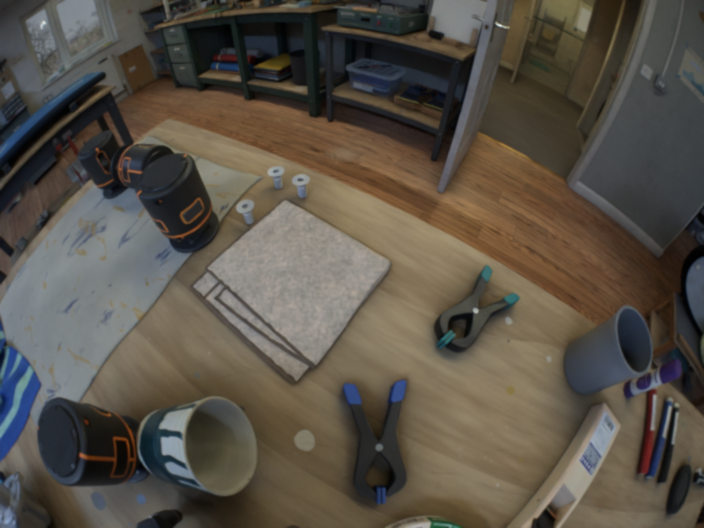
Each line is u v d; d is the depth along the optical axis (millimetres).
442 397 258
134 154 357
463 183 1681
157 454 158
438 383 266
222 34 2338
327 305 305
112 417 192
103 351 275
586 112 2139
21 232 1590
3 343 248
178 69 2462
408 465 224
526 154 1924
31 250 367
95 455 138
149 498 191
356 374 274
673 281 1261
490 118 2209
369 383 269
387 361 280
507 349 281
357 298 306
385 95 1809
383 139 1917
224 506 199
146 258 348
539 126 2247
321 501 207
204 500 200
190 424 229
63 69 1809
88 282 327
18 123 1391
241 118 2135
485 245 1422
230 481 182
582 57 2321
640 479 152
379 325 301
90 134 2388
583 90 2705
